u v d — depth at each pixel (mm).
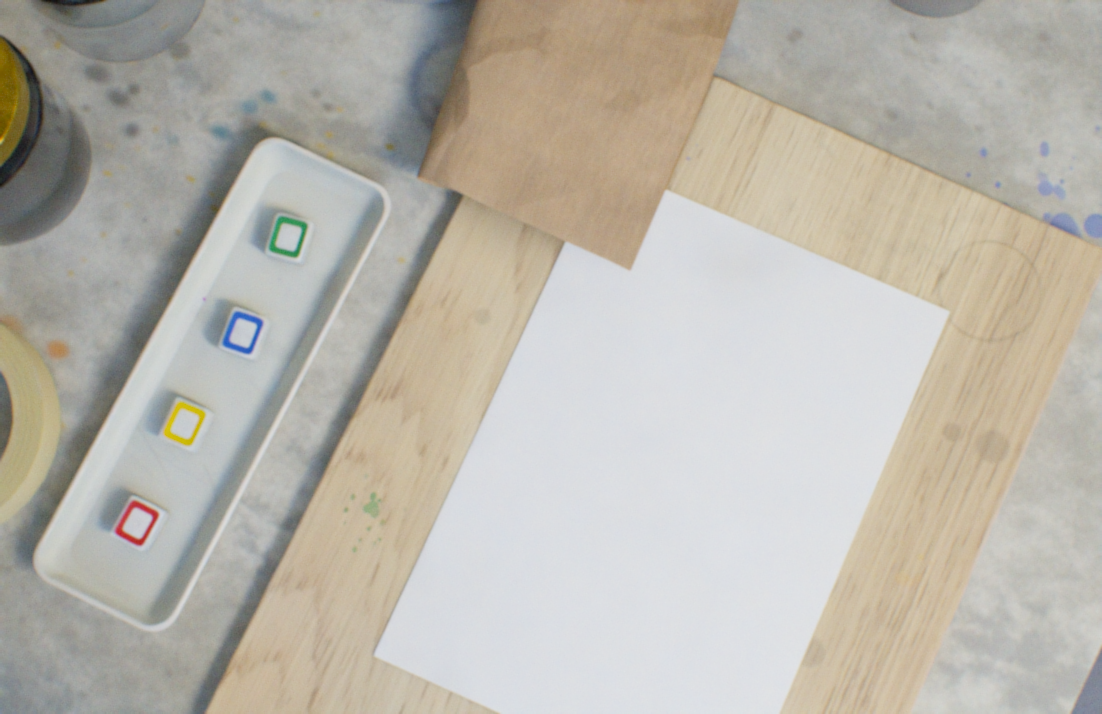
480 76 710
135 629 706
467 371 715
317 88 743
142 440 715
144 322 726
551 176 715
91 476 709
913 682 696
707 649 697
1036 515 715
